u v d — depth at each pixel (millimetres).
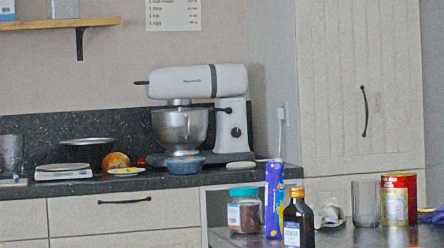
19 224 3710
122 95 4375
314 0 3910
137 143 4384
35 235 3725
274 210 2492
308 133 3931
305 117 3925
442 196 4731
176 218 3836
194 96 4085
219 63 4459
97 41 4340
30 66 4284
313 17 3913
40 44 4289
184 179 3814
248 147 4146
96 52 4342
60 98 4318
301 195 2200
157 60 4400
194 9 4423
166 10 4397
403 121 4013
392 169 4013
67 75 4320
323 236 2491
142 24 4378
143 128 4386
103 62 4350
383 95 3992
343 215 2684
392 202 2577
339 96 3950
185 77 4057
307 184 3940
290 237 2207
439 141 4710
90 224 3767
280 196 2496
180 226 3840
